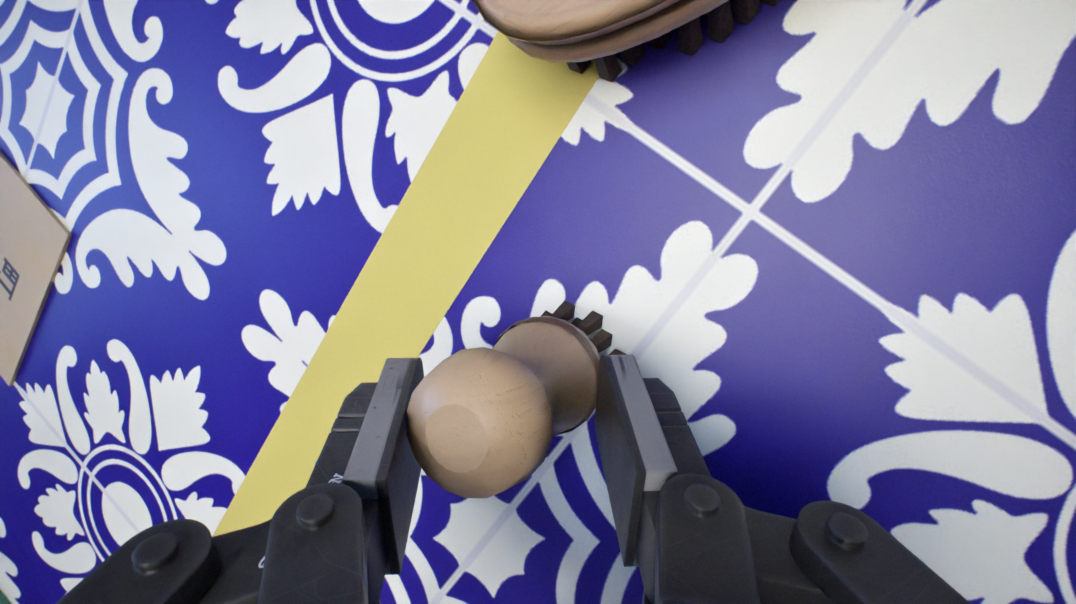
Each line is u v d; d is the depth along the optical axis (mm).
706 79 132
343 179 172
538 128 148
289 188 180
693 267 138
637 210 142
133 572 66
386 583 185
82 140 214
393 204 167
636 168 141
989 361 119
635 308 145
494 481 91
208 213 194
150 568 65
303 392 188
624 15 99
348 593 64
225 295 196
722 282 136
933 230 120
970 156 116
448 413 91
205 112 190
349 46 166
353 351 178
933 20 115
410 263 167
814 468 134
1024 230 114
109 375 224
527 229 153
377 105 165
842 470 132
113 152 208
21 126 227
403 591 183
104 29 203
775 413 135
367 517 80
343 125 170
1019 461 119
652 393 109
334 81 169
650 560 82
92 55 207
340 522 74
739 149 132
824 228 127
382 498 84
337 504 76
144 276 210
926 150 118
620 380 106
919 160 119
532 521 163
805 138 126
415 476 107
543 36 104
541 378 108
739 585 66
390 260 169
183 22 189
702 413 142
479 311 161
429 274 165
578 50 113
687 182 137
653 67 136
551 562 162
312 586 65
